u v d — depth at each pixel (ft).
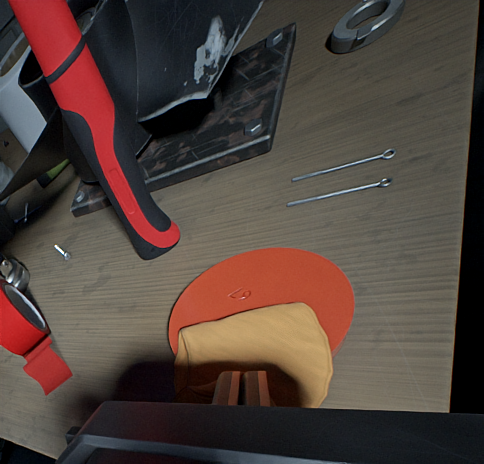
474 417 0.199
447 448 0.184
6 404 1.195
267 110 0.842
